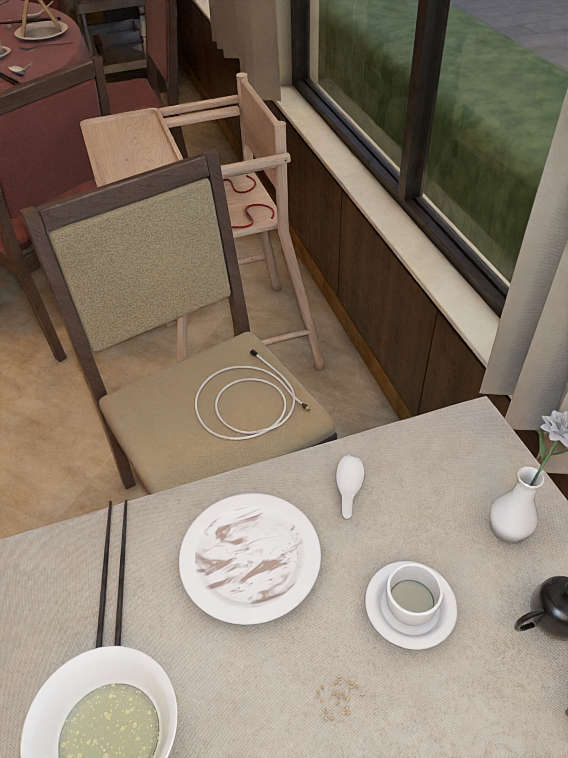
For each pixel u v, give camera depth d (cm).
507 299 114.4
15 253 198.0
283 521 93.9
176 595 88.0
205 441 143.3
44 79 173.5
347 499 94.9
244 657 81.9
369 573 89.2
